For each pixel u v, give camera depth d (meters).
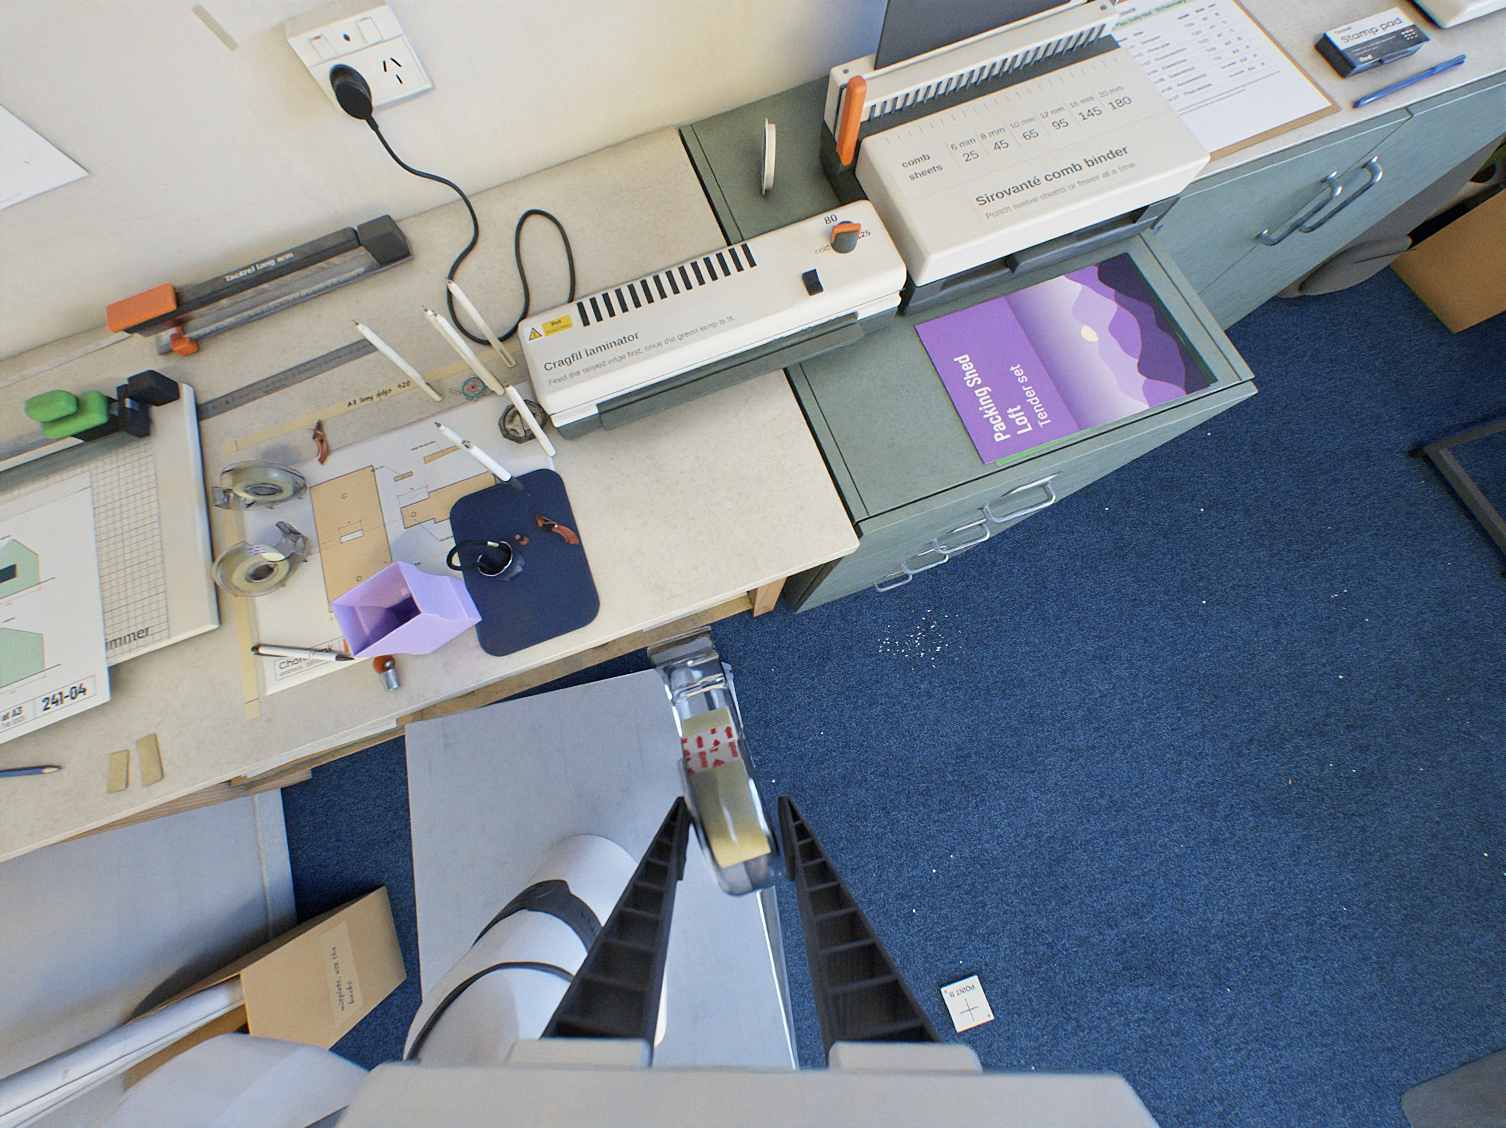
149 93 0.527
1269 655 1.340
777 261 0.553
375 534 0.613
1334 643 1.336
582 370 0.539
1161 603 1.388
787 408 0.613
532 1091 0.072
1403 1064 1.132
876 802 1.326
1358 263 1.400
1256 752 1.291
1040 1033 1.190
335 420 0.654
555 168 0.723
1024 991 1.211
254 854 1.321
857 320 0.589
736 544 0.579
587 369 0.539
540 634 0.568
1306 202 0.767
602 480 0.609
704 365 0.587
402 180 0.681
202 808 1.242
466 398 0.644
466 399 0.647
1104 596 1.403
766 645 1.437
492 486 0.613
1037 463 0.579
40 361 0.709
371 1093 0.072
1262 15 0.698
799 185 0.687
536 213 0.703
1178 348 0.593
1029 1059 1.181
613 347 0.543
